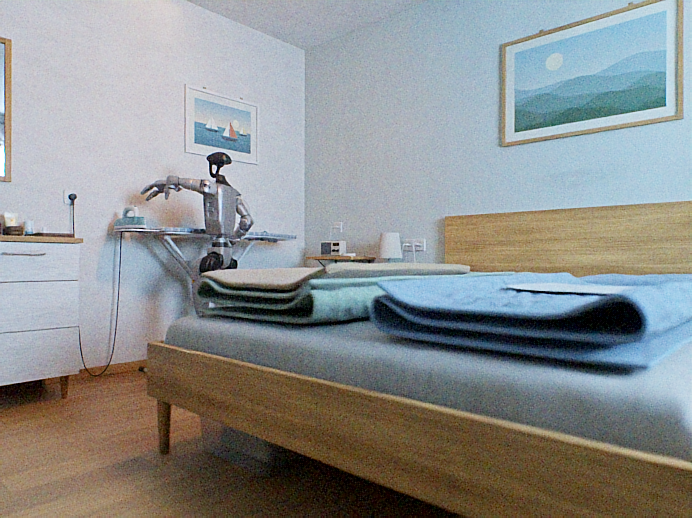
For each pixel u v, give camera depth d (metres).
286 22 3.748
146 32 3.232
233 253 3.725
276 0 3.430
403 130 3.567
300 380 1.263
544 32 2.881
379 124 3.712
